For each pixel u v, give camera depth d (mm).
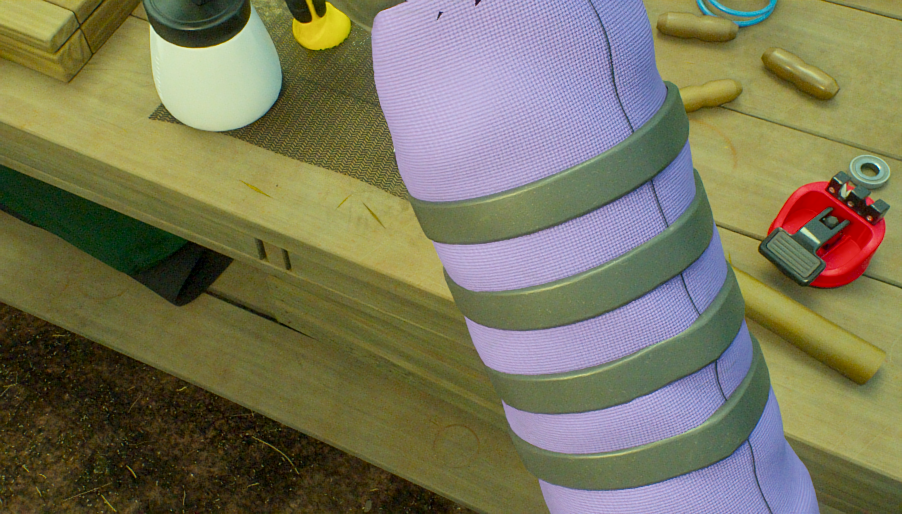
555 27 284
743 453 339
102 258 1418
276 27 974
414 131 306
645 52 304
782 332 766
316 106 920
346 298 1002
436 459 1346
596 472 339
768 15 968
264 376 1416
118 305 1481
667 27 946
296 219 854
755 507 346
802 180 868
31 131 908
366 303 994
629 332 316
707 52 949
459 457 1348
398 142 318
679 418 326
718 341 325
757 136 895
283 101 923
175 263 1438
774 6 975
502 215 303
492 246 311
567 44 287
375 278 839
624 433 328
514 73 287
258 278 1503
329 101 923
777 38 956
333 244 840
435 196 319
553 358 324
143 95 929
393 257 832
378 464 1352
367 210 858
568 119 291
